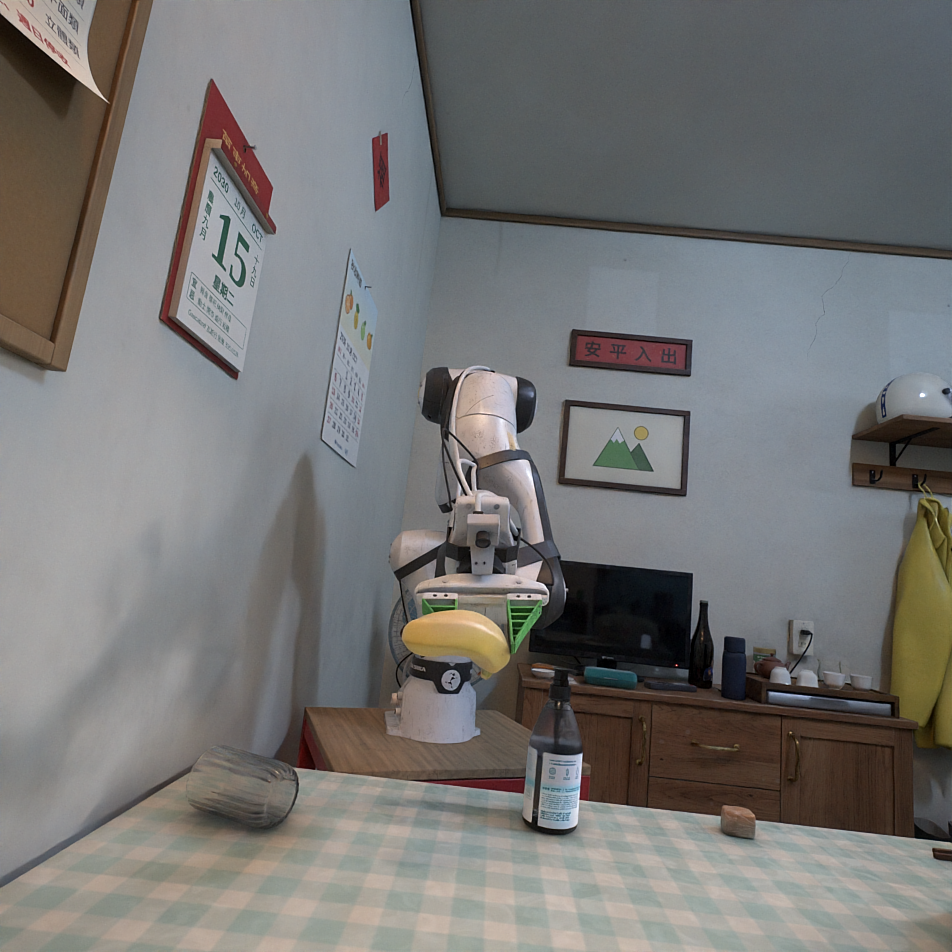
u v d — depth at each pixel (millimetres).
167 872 510
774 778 1760
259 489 939
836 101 1817
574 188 2329
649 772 1768
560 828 669
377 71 1367
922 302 2448
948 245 2439
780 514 2304
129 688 647
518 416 1054
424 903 503
